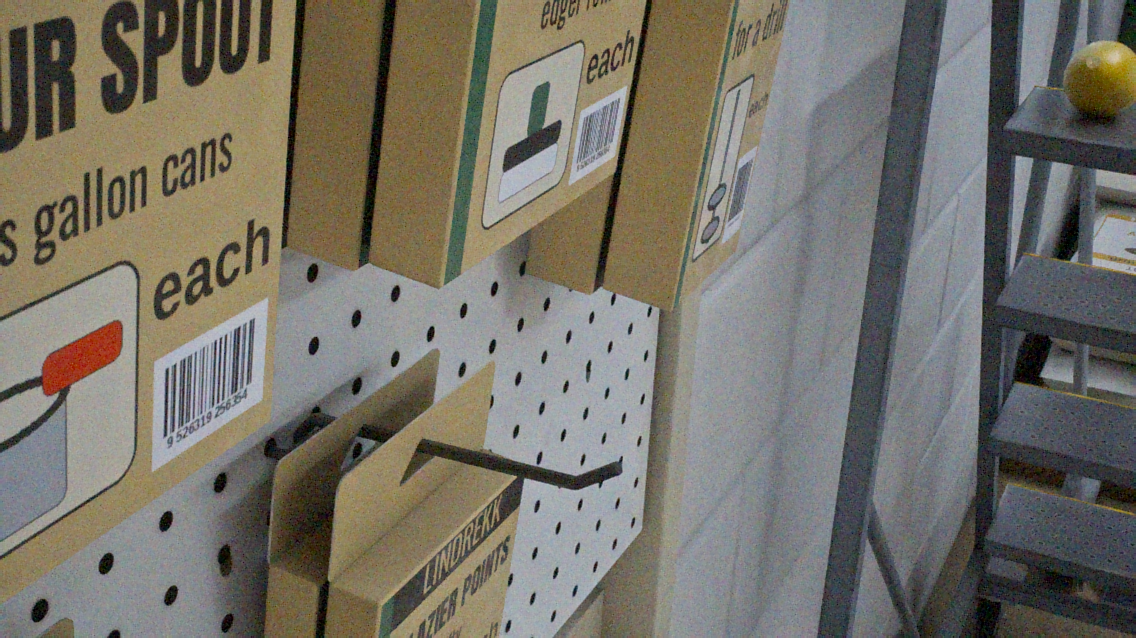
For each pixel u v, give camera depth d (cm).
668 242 56.7
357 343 51.6
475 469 50.6
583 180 44.5
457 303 58.0
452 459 46.4
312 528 46.7
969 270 210.1
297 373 48.5
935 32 107.3
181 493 44.1
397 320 53.9
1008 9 141.6
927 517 225.3
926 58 108.1
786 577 144.1
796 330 124.8
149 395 28.5
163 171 26.8
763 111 60.7
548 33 38.7
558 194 43.1
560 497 72.6
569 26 39.8
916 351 183.5
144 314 27.6
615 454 78.6
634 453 81.4
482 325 60.5
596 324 72.1
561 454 71.5
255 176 29.5
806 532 146.6
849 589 126.1
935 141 164.6
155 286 27.6
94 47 24.2
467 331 59.3
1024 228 200.7
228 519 46.7
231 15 27.2
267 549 49.2
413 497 47.7
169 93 26.3
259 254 30.5
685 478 104.4
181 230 27.8
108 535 41.4
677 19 53.5
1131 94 147.9
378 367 53.4
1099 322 167.8
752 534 126.5
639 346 78.4
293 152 39.0
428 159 36.6
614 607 88.9
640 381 79.8
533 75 38.7
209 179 28.2
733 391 110.9
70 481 27.1
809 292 126.1
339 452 46.8
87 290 25.9
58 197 24.5
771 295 115.0
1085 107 150.0
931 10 106.8
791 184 113.8
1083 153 144.3
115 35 24.5
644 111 55.3
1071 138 144.5
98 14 24.0
